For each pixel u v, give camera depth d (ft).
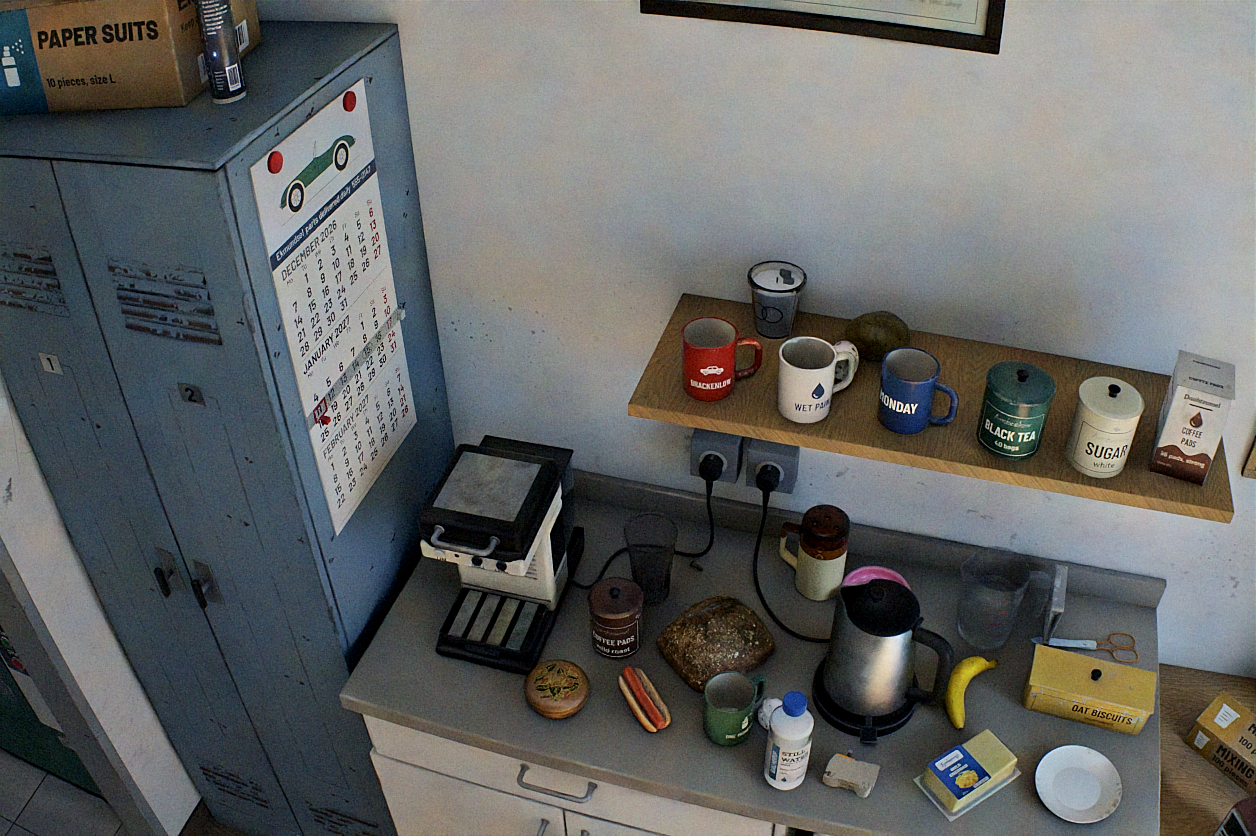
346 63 4.987
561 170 5.652
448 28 5.339
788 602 6.246
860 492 6.325
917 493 6.201
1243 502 5.525
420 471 6.633
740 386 5.223
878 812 5.147
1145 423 4.938
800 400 4.908
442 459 6.925
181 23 4.497
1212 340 5.045
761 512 6.553
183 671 6.832
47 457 5.862
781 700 5.711
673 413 5.093
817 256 5.500
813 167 5.215
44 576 6.215
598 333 6.217
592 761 5.444
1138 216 4.813
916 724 5.548
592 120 5.423
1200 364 4.472
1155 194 4.720
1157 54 4.336
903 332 5.238
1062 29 4.424
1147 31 4.292
